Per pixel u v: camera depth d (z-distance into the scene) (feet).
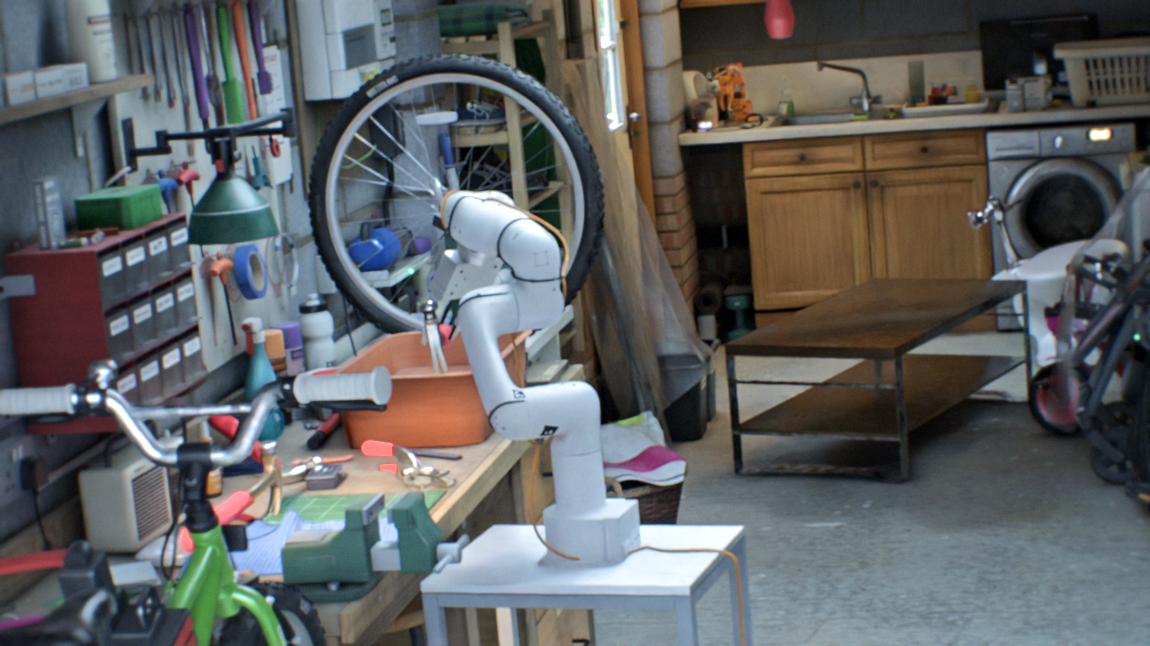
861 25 33.668
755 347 25.298
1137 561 21.235
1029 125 31.926
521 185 20.535
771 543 22.942
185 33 15.048
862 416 25.606
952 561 21.787
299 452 15.207
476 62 16.471
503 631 13.318
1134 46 31.083
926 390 26.598
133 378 12.866
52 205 12.692
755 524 23.678
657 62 31.744
